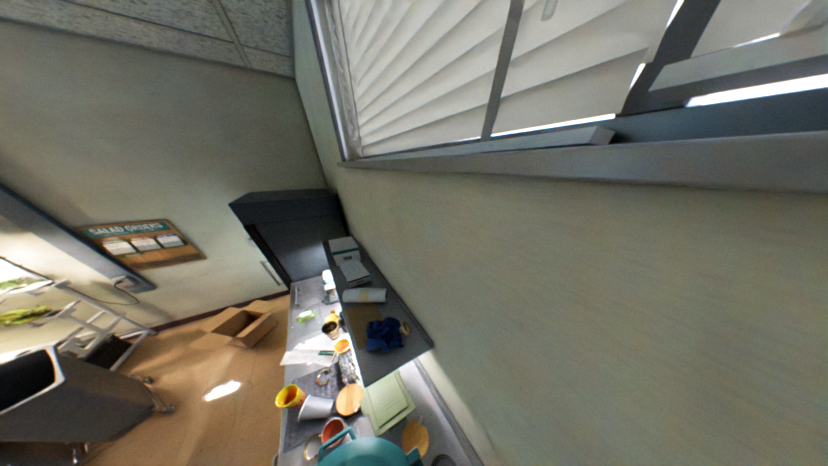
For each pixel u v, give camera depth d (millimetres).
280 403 697
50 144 1024
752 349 101
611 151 100
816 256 80
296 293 1324
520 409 302
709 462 130
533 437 297
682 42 134
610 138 171
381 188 529
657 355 135
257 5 733
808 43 82
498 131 246
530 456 322
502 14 193
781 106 114
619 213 128
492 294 269
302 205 1237
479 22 211
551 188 159
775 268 89
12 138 963
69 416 883
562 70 169
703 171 79
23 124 957
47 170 1063
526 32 179
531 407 277
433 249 380
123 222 1323
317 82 782
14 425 768
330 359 921
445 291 395
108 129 1087
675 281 117
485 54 216
